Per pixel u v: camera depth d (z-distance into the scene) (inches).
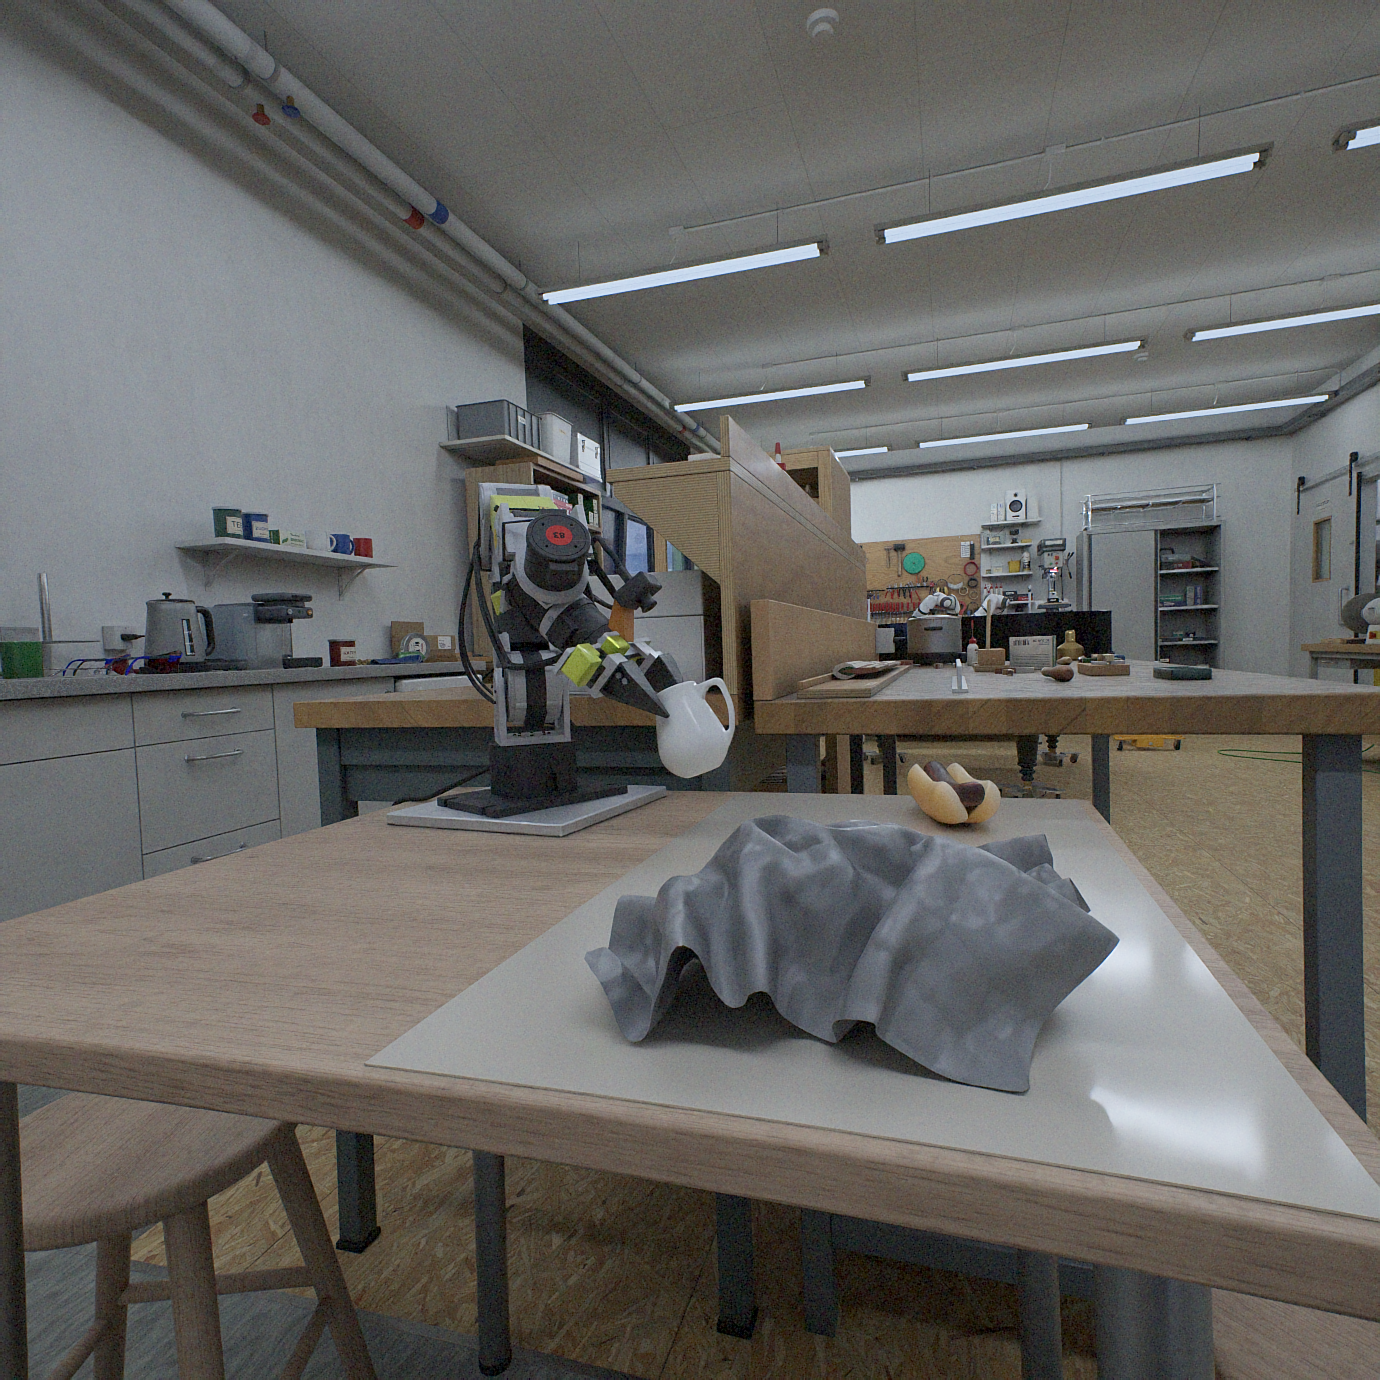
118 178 110.16
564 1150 13.01
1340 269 201.70
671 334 220.90
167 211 116.54
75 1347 37.87
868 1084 13.23
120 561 108.40
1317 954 36.43
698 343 227.99
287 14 110.84
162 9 103.65
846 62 122.20
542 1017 16.04
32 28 101.32
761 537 47.25
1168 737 254.90
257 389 129.90
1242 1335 22.52
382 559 156.61
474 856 29.26
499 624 36.93
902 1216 11.47
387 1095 13.97
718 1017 15.75
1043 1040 14.52
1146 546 319.84
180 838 89.96
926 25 116.00
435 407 173.76
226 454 124.11
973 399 291.48
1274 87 133.69
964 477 355.70
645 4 110.26
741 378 258.57
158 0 103.18
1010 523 343.81
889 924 13.97
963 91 129.72
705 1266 49.19
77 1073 16.08
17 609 96.92
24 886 75.56
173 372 116.37
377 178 140.07
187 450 118.00
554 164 143.95
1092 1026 15.00
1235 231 179.43
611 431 267.43
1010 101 132.69
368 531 153.09
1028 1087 12.91
